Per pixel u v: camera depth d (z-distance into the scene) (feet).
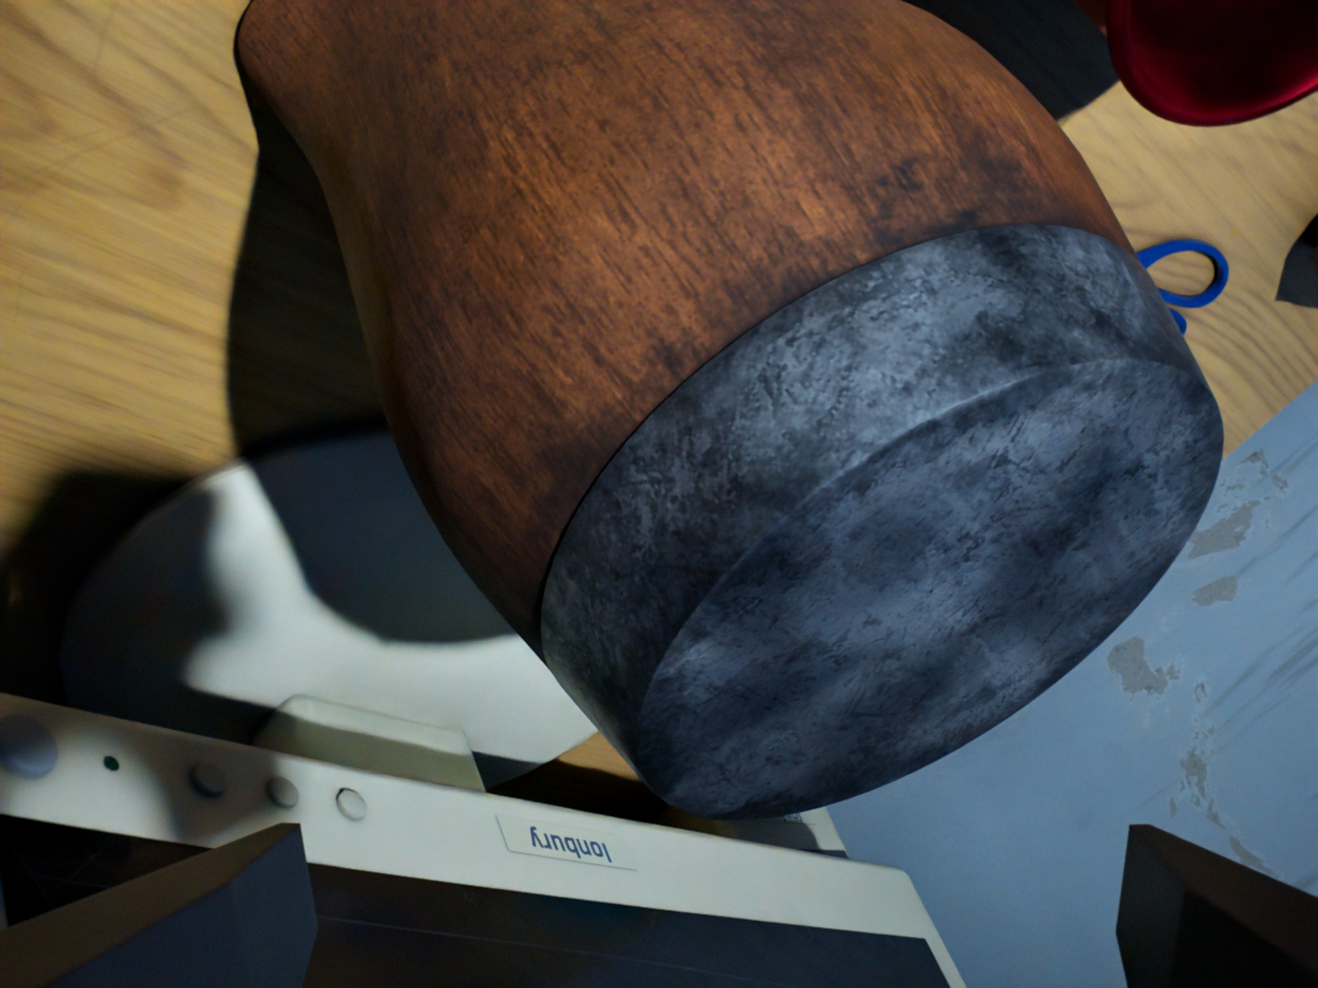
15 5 0.954
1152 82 1.033
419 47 0.866
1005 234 0.706
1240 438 1.961
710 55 0.745
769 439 0.669
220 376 1.255
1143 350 0.707
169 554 1.329
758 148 0.712
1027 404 0.681
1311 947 0.271
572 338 0.720
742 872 1.544
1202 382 0.746
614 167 0.727
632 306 0.706
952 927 2.165
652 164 0.720
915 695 0.855
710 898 1.468
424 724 1.604
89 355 1.187
